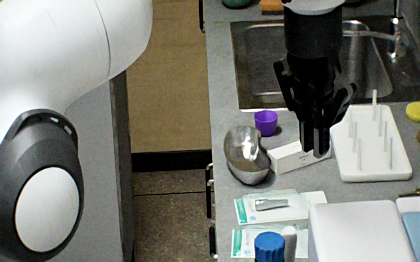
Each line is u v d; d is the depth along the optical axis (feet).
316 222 4.071
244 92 8.178
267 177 7.035
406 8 9.325
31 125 2.884
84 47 3.021
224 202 6.774
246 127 7.417
